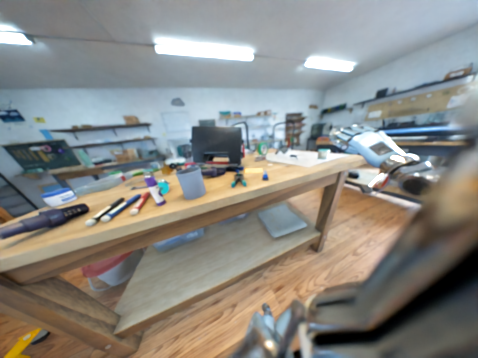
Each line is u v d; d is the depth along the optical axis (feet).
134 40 3.917
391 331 0.330
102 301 2.355
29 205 7.013
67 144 6.605
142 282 1.997
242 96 9.085
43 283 1.009
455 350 0.179
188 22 3.582
